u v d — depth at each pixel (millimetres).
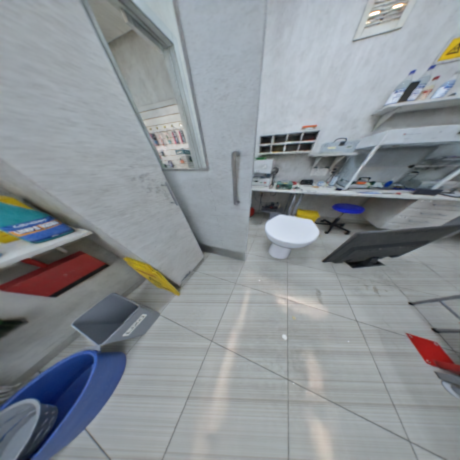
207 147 513
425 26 798
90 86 316
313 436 447
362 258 1086
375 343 667
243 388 545
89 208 373
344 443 434
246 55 311
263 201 2220
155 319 777
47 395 492
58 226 404
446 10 749
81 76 300
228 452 426
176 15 298
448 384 536
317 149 1434
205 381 565
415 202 1066
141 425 474
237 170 546
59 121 288
